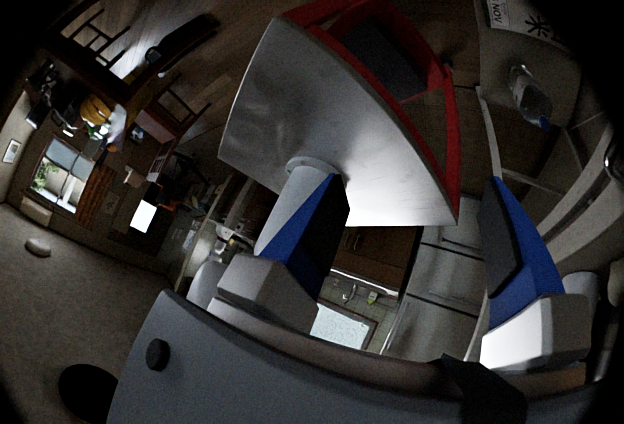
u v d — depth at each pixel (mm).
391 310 1600
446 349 772
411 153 199
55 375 346
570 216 65
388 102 167
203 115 1435
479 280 800
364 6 256
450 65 378
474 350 242
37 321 473
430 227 1060
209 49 704
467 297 811
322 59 131
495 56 197
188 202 3807
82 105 294
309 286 53
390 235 1328
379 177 277
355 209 424
